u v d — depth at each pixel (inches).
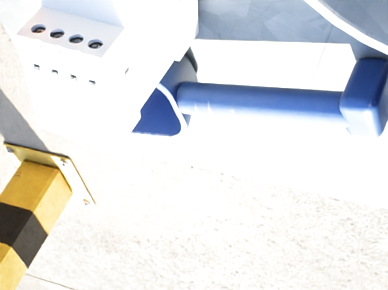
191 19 13.57
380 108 12.57
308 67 13.99
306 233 68.30
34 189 76.18
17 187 76.84
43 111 12.17
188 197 72.01
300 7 12.91
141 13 11.52
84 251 93.46
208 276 84.24
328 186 16.72
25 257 74.96
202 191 70.04
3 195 76.57
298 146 16.02
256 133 16.27
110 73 11.11
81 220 86.46
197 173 67.89
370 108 12.39
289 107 13.25
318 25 13.06
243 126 16.26
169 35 12.81
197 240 78.37
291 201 65.14
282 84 14.67
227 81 15.29
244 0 13.32
